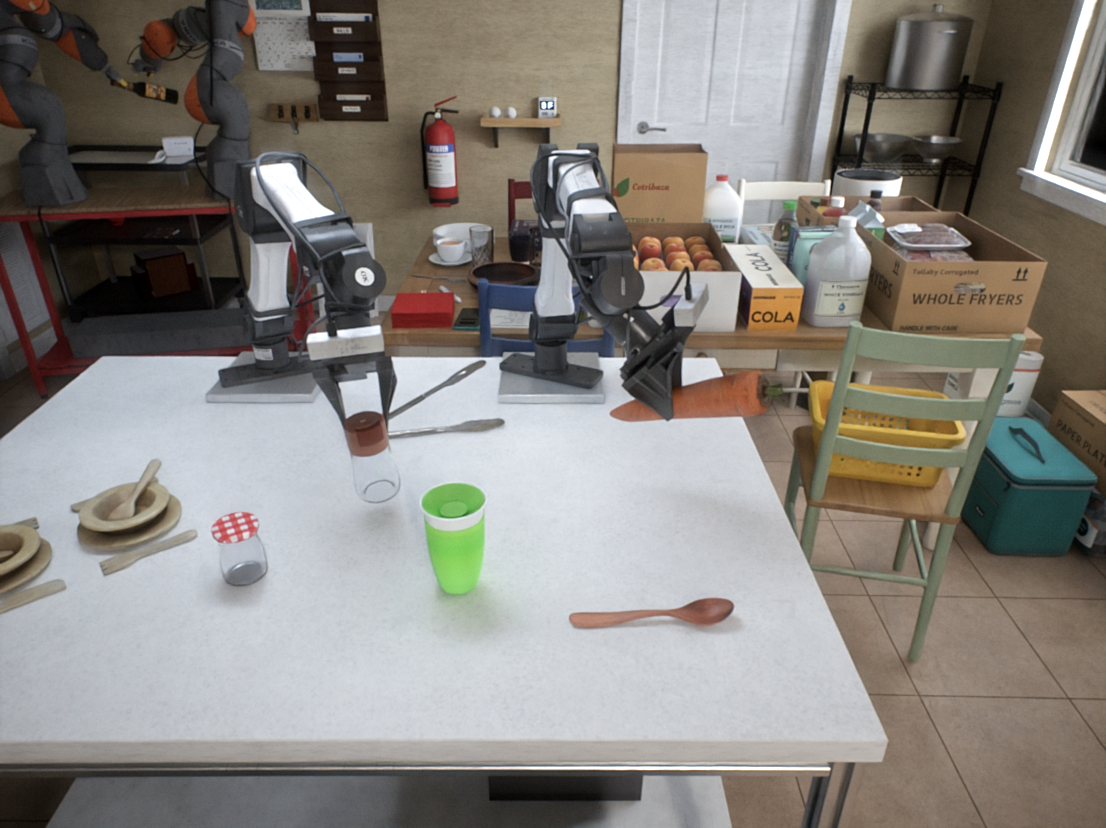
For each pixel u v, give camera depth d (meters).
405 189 4.070
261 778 1.527
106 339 3.422
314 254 1.015
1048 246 3.182
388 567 1.038
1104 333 2.851
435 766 0.838
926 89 3.484
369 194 4.085
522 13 3.675
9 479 1.221
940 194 3.995
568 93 3.838
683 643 0.920
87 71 3.826
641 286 0.974
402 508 1.157
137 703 0.841
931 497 1.985
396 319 2.148
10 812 1.715
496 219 4.137
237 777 1.529
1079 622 2.241
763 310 2.123
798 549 1.076
